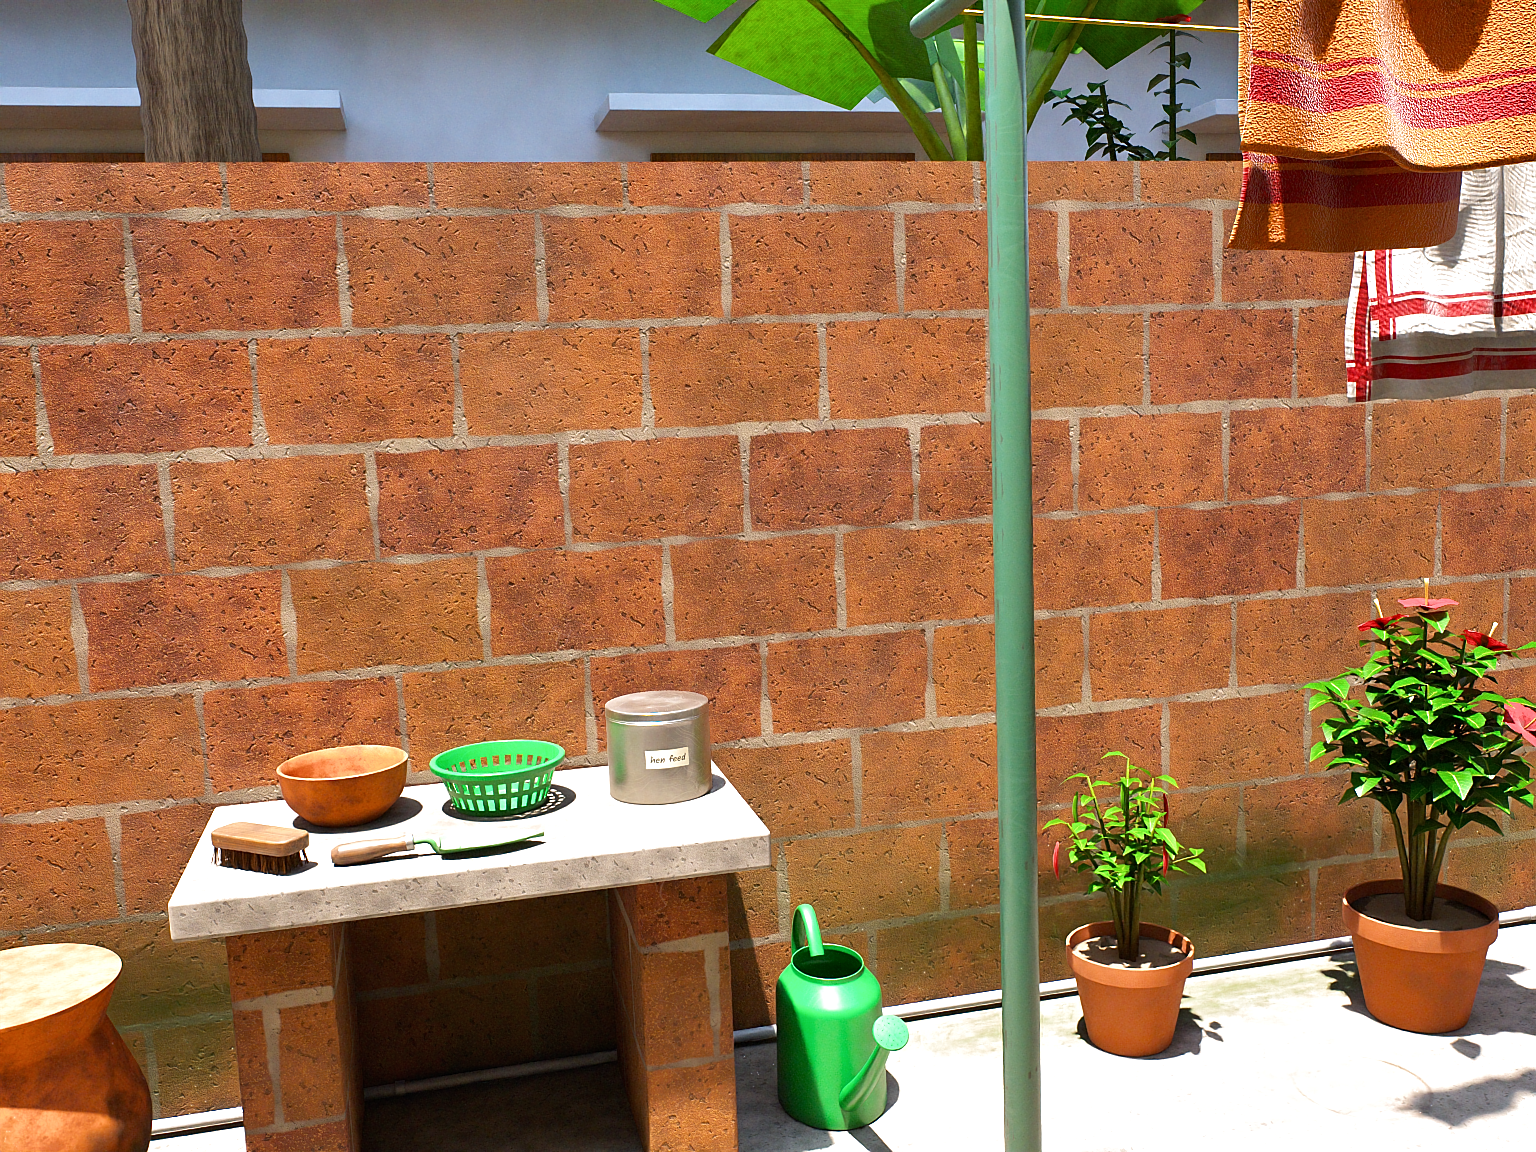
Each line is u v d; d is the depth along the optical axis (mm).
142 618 2256
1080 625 2671
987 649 2630
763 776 2551
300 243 2246
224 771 2317
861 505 2533
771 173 2419
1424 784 2458
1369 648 2838
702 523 2465
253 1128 1983
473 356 2334
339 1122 2013
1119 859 2755
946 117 3975
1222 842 2809
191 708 2292
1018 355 1482
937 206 2500
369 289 2280
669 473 2439
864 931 2639
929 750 2626
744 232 2420
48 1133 1895
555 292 2354
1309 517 2766
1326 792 2855
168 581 2259
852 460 2519
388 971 2425
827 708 2565
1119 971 2428
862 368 2502
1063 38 3601
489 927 2460
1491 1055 2438
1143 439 2656
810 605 2533
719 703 2513
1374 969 2551
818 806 2585
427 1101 2429
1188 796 2776
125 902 2304
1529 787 2980
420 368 2315
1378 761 2550
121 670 2258
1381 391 1922
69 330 2179
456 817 2193
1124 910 2511
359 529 2323
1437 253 1857
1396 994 2528
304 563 2308
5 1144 1867
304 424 2281
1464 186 1850
